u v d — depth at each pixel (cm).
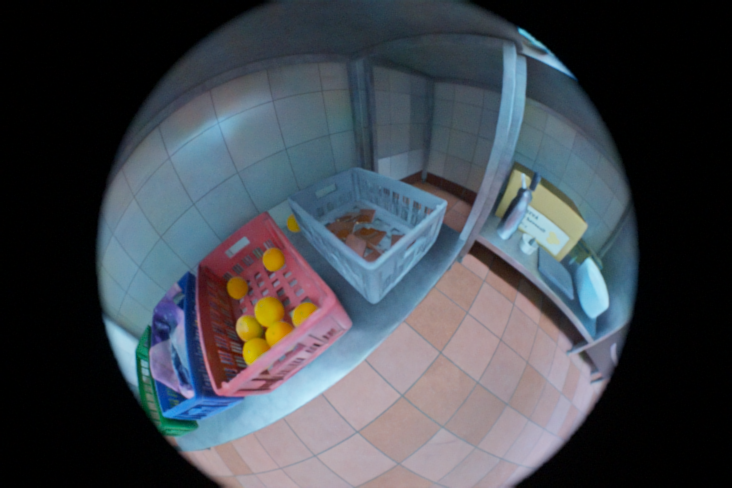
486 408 27.7
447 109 67.3
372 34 14.2
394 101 59.5
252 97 24.7
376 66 39.3
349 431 30.0
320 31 10.2
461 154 83.1
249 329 28.6
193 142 19.7
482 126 59.1
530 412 17.5
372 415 33.8
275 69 21.6
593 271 20.3
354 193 64.0
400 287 41.7
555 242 37.5
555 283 33.0
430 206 41.9
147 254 18.3
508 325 45.7
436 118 77.5
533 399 20.9
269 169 46.2
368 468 19.3
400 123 72.5
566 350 25.7
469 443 19.9
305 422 31.3
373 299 35.8
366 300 40.1
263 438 23.1
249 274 46.2
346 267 37.0
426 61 31.0
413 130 82.3
